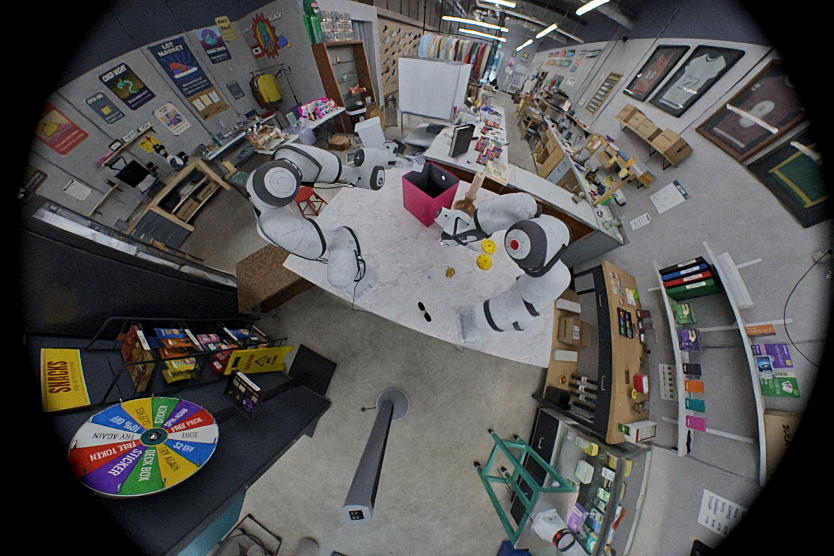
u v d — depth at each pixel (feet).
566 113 7.817
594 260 5.156
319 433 3.123
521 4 7.576
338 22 4.410
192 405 0.935
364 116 8.814
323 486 2.333
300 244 1.174
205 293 2.614
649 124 2.487
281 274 3.812
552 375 4.044
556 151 7.577
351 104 9.830
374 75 10.440
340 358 4.263
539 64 15.329
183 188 4.343
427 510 2.303
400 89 5.835
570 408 3.640
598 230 4.063
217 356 2.158
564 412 2.795
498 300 1.487
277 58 5.110
